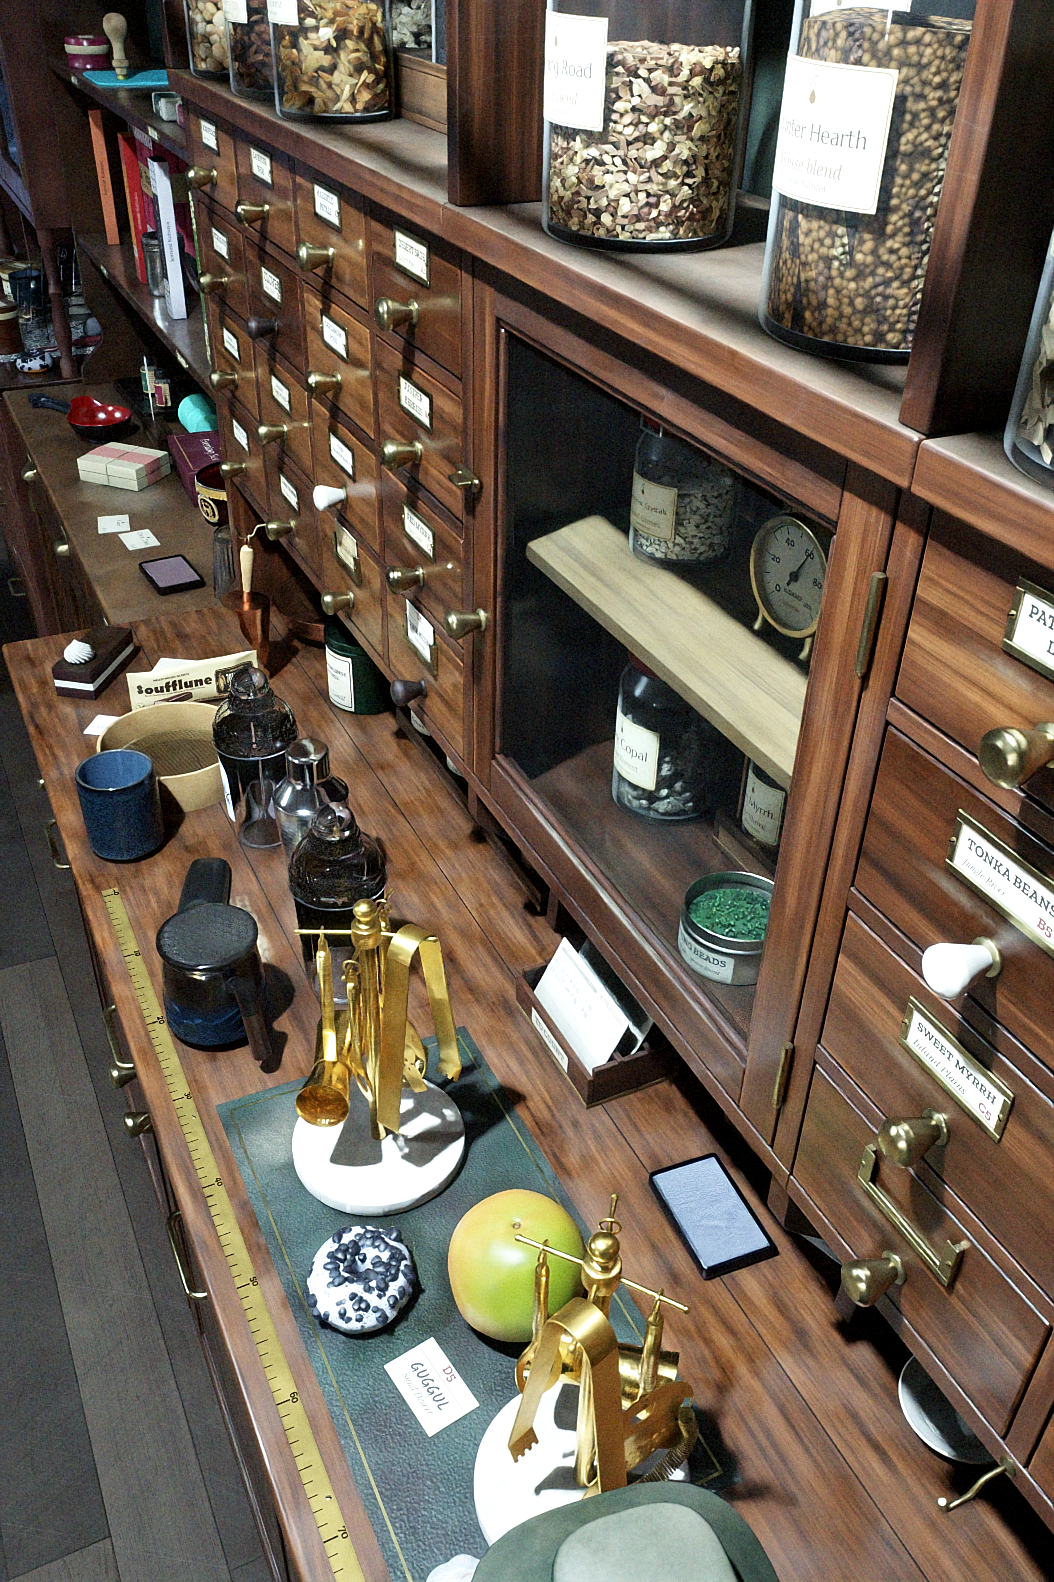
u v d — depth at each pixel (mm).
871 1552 823
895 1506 847
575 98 742
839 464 596
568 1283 895
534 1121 1103
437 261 953
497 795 1099
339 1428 879
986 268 497
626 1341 938
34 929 2640
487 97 848
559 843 1002
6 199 4050
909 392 530
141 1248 2035
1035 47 455
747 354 619
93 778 1375
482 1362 921
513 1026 1194
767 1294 973
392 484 1156
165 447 2442
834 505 606
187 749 1557
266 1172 1051
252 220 1299
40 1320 1928
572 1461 850
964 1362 673
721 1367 924
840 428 568
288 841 1274
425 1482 851
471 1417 888
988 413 537
